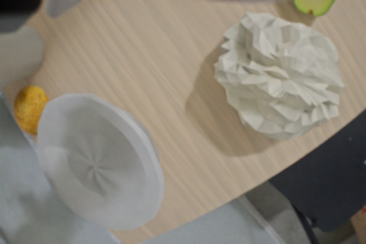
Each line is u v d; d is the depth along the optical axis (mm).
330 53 169
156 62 258
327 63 167
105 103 206
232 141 265
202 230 709
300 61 153
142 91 271
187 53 249
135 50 259
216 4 228
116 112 205
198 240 660
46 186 399
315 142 245
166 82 262
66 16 265
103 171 242
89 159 241
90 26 262
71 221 396
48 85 299
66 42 275
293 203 576
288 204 1078
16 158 374
